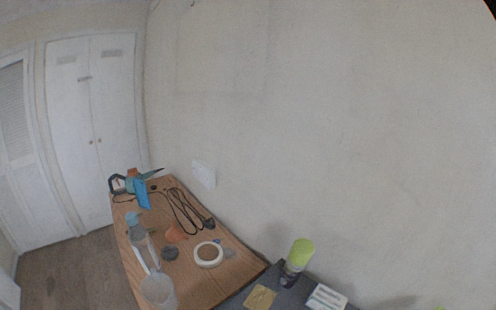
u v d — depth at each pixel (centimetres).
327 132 32.4
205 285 45.8
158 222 69.3
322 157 34.6
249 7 36.0
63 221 112.4
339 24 22.6
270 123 43.2
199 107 67.7
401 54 16.4
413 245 20.4
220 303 41.4
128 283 102.7
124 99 130.9
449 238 13.7
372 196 27.4
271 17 32.8
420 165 18.9
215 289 44.8
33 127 71.9
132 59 120.1
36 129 74.2
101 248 125.7
